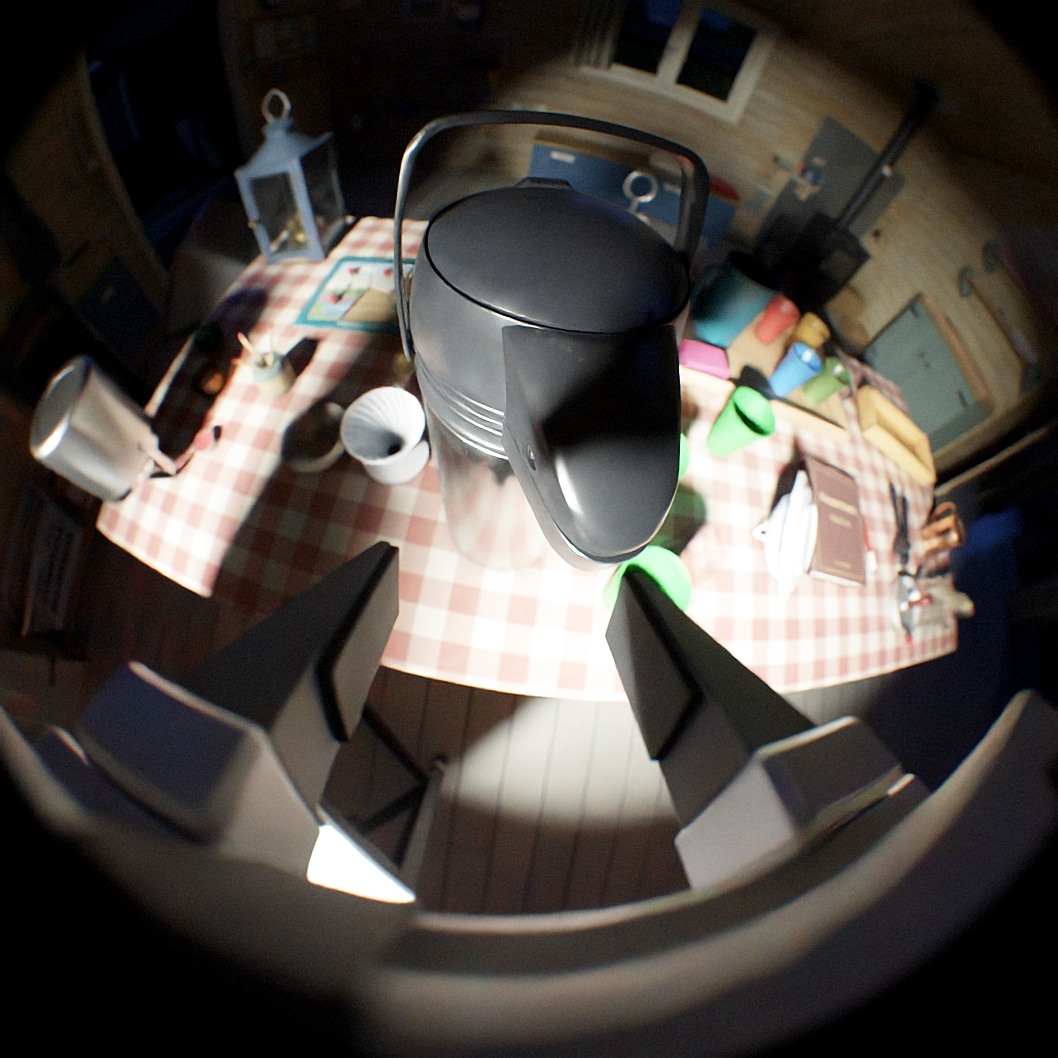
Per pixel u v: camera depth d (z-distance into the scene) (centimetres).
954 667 121.3
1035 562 163.2
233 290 52.8
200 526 34.8
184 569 31.7
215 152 176.5
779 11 77.6
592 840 76.5
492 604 39.6
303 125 157.1
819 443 62.0
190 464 37.6
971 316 129.1
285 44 87.2
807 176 174.8
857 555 49.6
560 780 86.0
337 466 42.9
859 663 42.9
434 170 230.2
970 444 143.2
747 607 44.6
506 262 9.8
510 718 93.1
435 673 35.0
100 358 74.8
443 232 10.7
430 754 83.4
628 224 11.6
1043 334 69.7
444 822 73.2
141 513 32.2
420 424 39.3
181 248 45.0
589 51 138.8
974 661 125.3
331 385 47.8
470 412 13.5
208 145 165.9
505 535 26.6
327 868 23.3
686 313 12.1
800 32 83.4
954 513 51.3
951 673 119.1
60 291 43.9
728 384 57.9
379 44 130.0
